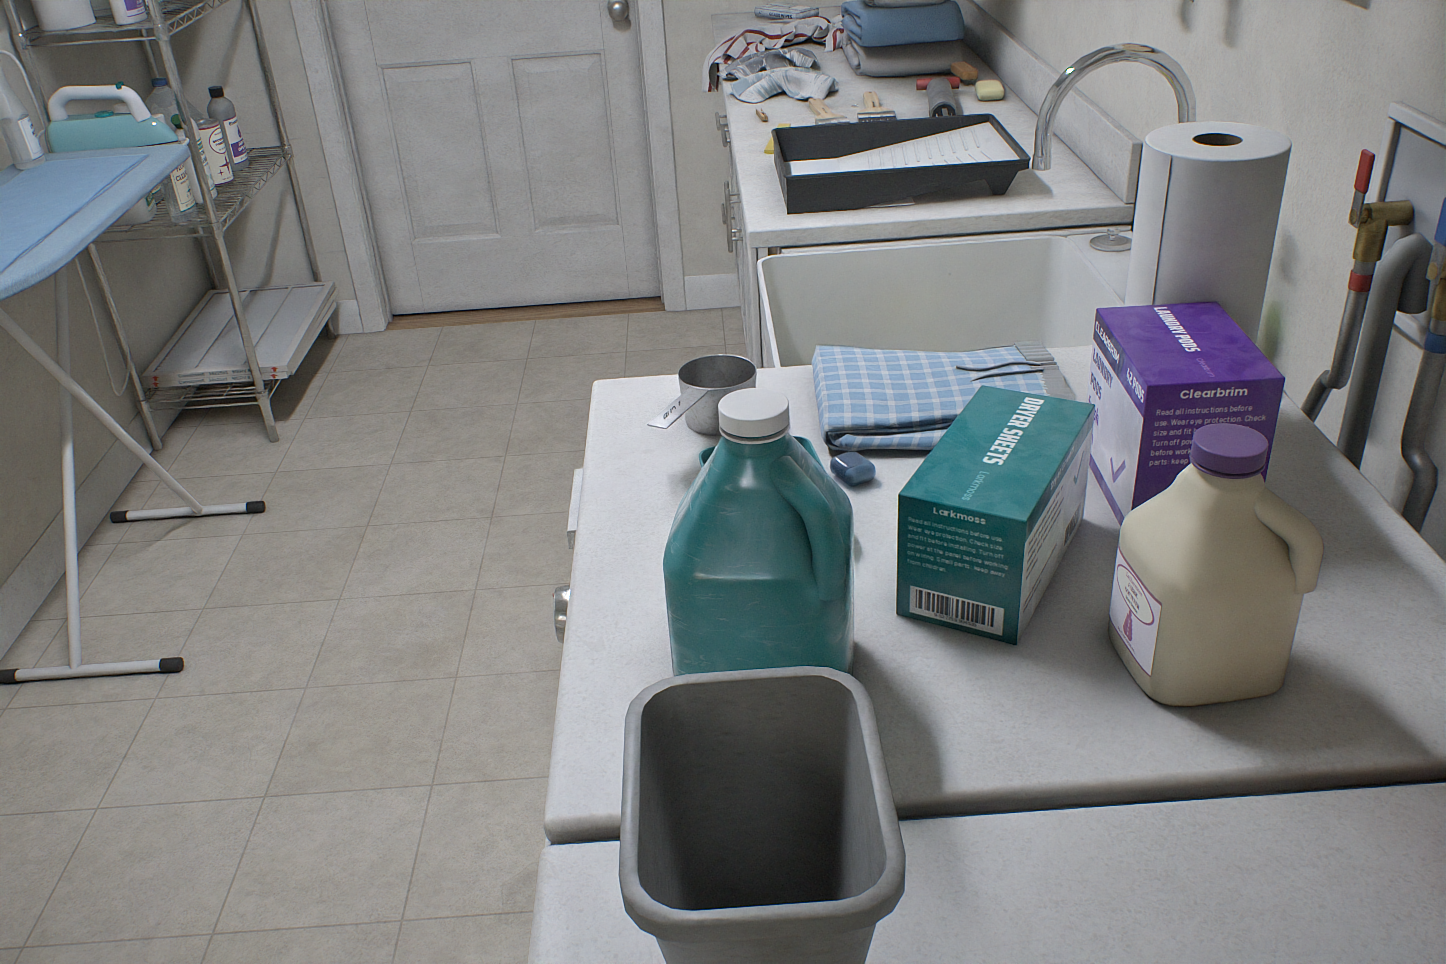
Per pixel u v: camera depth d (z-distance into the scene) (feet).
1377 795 2.670
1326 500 3.660
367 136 12.660
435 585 9.233
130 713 8.178
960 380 4.245
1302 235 4.835
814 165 7.518
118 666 8.494
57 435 9.821
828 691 2.208
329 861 6.971
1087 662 3.100
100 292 10.563
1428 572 3.333
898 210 6.764
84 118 9.372
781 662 2.843
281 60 11.984
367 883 6.818
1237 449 2.727
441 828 7.135
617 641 3.286
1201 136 3.741
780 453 2.744
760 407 2.730
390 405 11.855
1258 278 3.737
